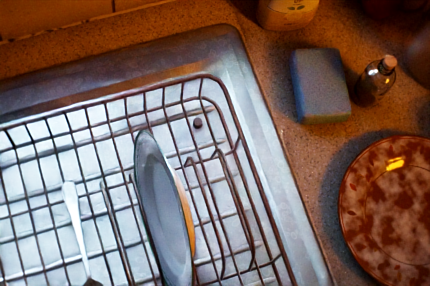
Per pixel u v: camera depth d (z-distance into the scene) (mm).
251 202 767
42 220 754
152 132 789
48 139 775
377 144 800
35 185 768
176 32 853
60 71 815
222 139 808
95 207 765
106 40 840
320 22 877
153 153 652
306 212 778
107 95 817
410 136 808
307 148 811
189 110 819
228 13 869
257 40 859
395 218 780
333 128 823
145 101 767
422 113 842
